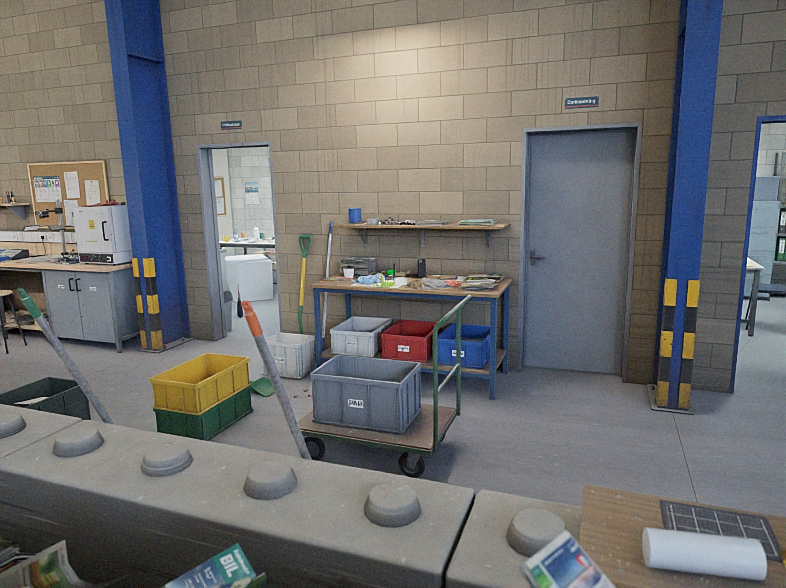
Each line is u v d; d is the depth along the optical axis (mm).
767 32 3884
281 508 1594
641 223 4397
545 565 857
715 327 4349
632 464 3358
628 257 4602
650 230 4383
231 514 1571
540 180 4763
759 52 3922
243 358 4182
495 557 1370
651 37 4136
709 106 3664
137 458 1903
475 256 4921
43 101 6370
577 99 4390
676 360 4029
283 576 1504
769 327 6222
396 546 1419
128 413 4262
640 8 4126
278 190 5501
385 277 4850
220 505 1616
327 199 5329
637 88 4231
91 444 1960
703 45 3613
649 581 1180
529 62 4466
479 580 1297
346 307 5386
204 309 6109
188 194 5895
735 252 4205
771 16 3860
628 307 4547
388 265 5233
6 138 6689
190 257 6043
